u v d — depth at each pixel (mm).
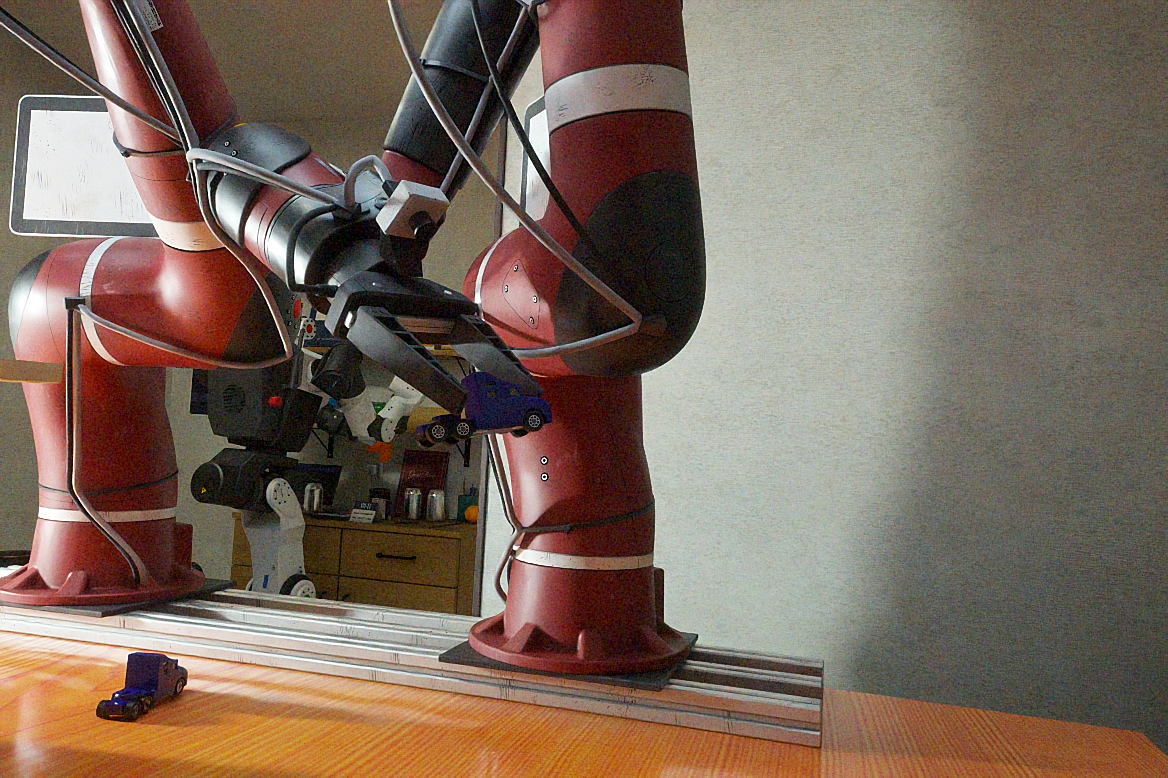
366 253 585
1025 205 1364
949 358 1381
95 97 997
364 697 750
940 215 1399
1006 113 1381
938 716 782
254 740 641
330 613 968
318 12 2661
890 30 1442
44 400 924
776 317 1465
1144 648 1278
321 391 2602
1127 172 1326
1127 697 1280
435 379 511
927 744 707
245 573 3134
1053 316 1341
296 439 2561
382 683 792
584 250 595
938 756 681
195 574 1036
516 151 1629
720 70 1523
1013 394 1350
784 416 1450
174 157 729
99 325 861
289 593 2588
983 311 1371
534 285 637
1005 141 1379
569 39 591
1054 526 1322
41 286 868
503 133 1632
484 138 785
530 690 752
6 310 3003
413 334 592
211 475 2372
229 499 2402
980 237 1379
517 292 661
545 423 539
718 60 1525
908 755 679
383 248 582
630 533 781
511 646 753
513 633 788
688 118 610
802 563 1426
